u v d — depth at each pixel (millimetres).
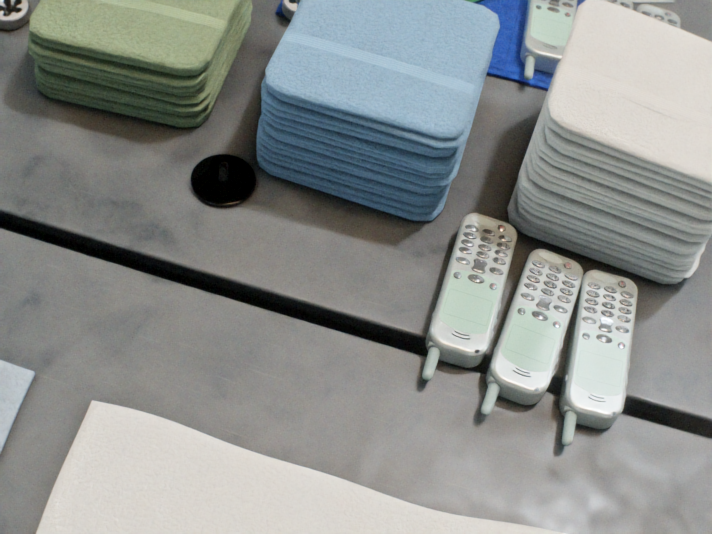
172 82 893
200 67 885
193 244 878
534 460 809
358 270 884
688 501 804
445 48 884
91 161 912
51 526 727
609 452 820
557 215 888
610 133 812
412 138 839
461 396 832
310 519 757
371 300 870
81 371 802
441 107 844
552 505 790
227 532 744
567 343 870
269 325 845
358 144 863
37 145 915
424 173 874
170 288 853
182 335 831
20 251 853
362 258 891
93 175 904
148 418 783
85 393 793
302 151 891
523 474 801
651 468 816
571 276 877
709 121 833
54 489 742
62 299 834
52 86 929
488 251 882
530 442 817
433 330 834
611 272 915
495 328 870
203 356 823
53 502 737
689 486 811
